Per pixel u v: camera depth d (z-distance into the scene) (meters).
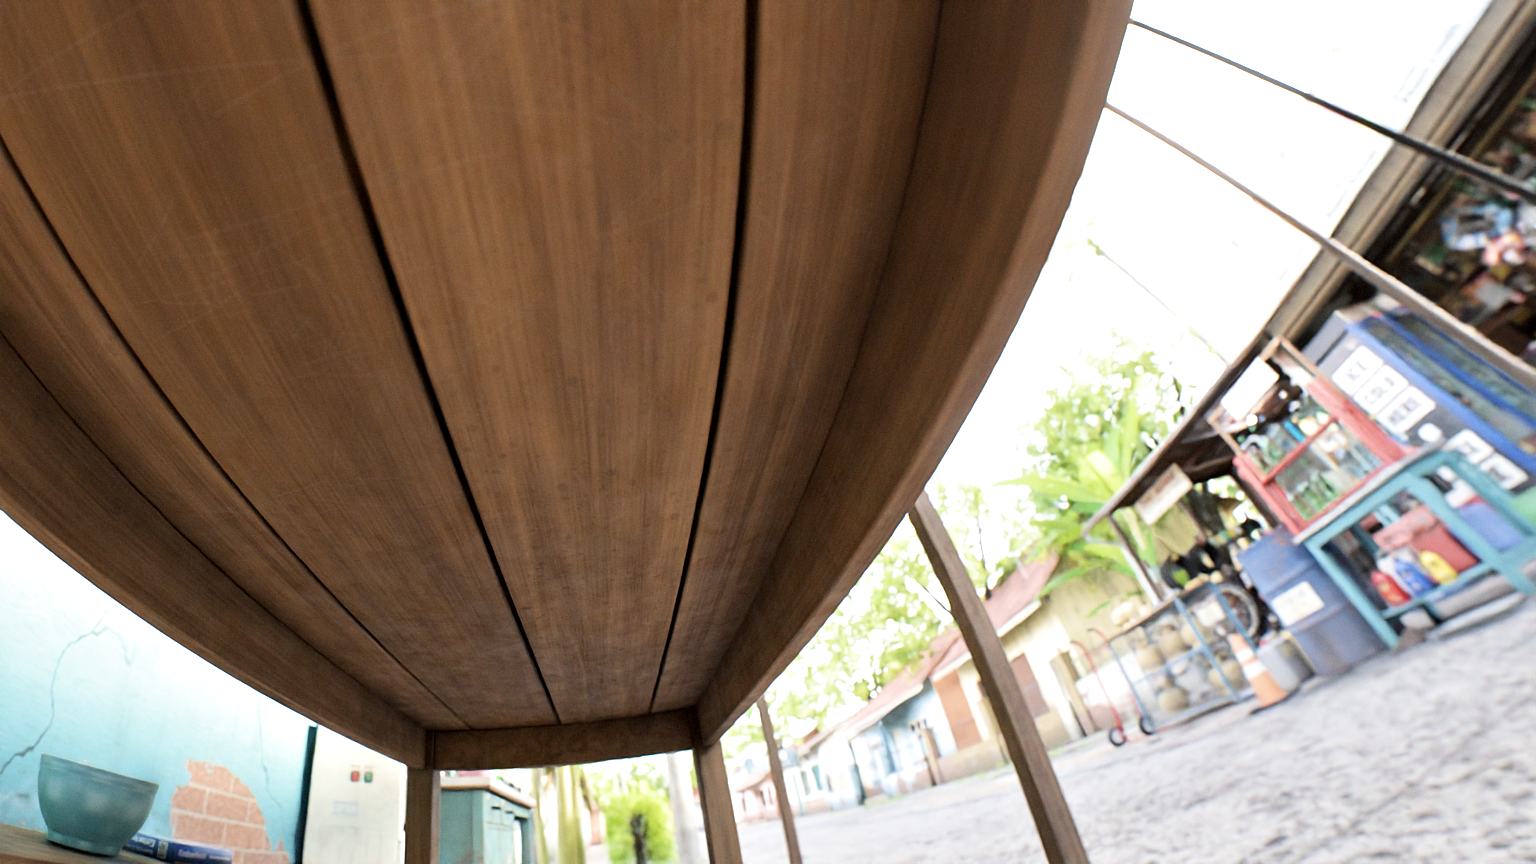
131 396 0.291
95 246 0.228
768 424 0.317
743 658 0.536
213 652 0.389
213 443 0.318
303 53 0.182
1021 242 0.152
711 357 0.279
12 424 0.256
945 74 0.173
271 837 1.299
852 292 0.254
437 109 0.197
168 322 0.257
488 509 0.363
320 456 0.325
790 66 0.186
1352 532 1.434
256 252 0.233
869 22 0.173
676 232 0.232
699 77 0.190
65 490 0.286
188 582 0.383
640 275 0.246
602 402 0.298
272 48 0.180
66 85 0.180
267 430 0.309
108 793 0.481
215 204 0.218
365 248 0.234
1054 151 0.130
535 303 0.255
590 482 0.346
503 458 0.327
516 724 0.828
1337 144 2.101
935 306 0.206
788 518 0.393
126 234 0.225
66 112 0.187
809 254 0.240
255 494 0.352
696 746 0.760
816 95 0.192
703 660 0.626
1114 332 8.587
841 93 0.191
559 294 0.252
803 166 0.212
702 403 0.302
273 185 0.214
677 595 0.501
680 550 0.414
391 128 0.201
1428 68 1.376
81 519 0.294
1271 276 2.862
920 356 0.221
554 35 0.181
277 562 0.417
